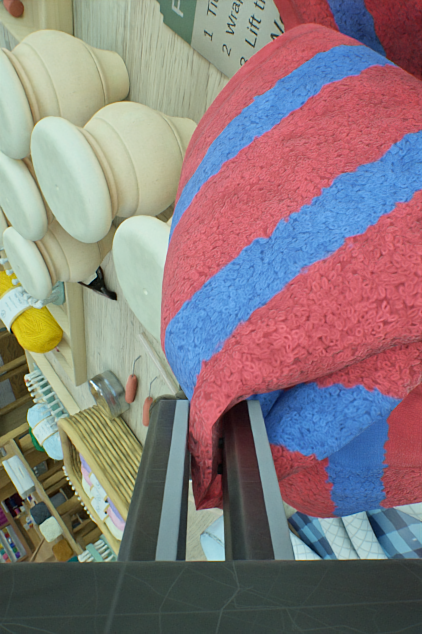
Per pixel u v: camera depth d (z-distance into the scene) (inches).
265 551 2.76
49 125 9.99
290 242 4.67
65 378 41.09
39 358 43.65
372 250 4.23
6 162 13.56
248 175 5.52
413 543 12.93
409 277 4.02
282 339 4.06
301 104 5.96
